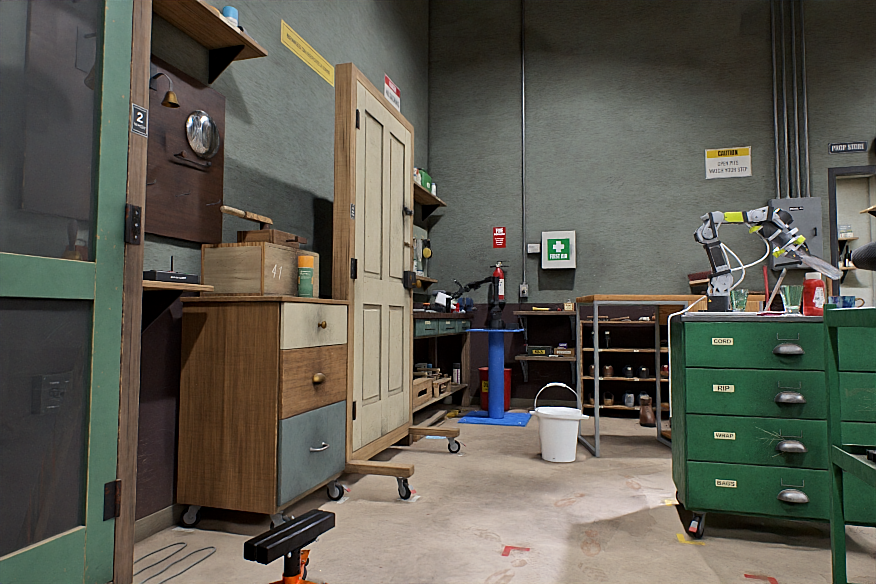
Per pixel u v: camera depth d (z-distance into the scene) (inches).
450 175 216.85
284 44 120.52
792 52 183.95
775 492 79.30
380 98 121.01
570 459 126.88
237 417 83.20
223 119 99.46
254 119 109.81
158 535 83.23
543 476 114.92
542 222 205.75
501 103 212.62
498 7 215.03
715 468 81.64
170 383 87.36
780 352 79.33
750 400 80.83
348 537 82.70
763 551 78.20
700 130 192.07
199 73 94.88
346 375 103.65
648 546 79.78
